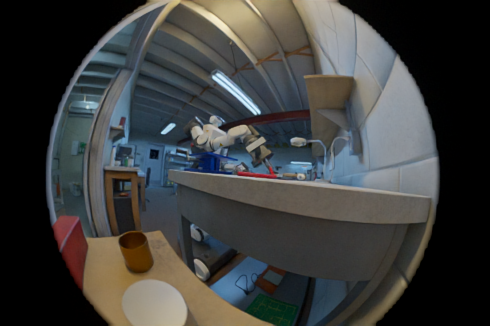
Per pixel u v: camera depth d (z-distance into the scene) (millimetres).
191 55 869
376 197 62
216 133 889
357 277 64
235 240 210
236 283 520
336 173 768
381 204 56
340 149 638
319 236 124
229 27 479
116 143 993
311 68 925
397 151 74
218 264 773
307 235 135
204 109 2264
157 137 4182
